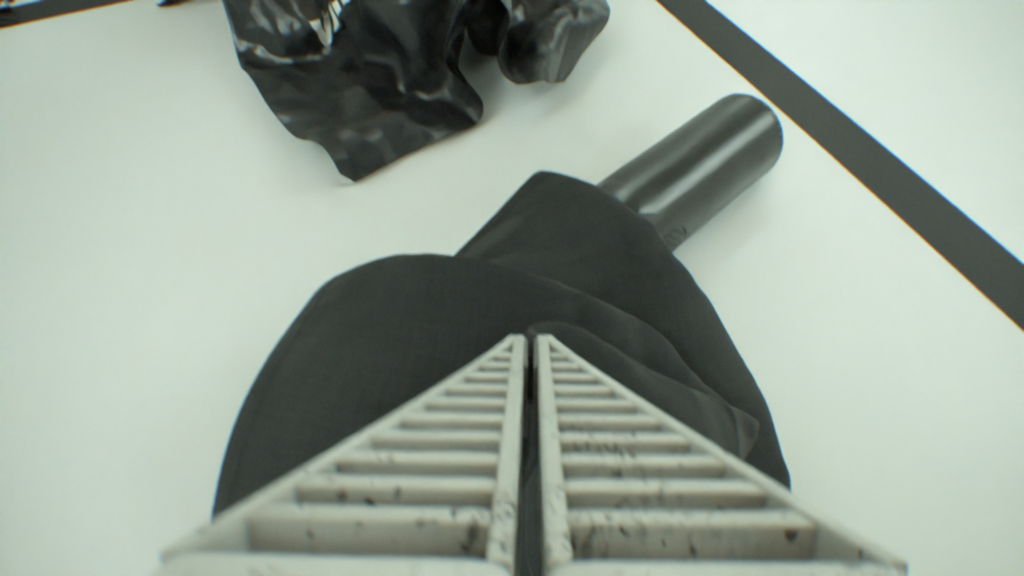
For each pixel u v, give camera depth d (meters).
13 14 0.451
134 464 0.234
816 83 0.386
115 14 0.448
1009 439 0.237
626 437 0.101
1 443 0.239
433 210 0.317
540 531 0.099
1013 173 0.334
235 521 0.075
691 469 0.091
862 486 0.227
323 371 0.210
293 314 0.277
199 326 0.274
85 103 0.379
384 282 0.226
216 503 0.206
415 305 0.216
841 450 0.236
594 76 0.391
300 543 0.077
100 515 0.222
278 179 0.333
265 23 0.383
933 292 0.283
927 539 0.215
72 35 0.430
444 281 0.217
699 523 0.075
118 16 0.446
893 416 0.244
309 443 0.202
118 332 0.272
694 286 0.250
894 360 0.260
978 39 0.420
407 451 0.095
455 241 0.304
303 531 0.076
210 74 0.397
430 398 0.119
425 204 0.320
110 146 0.352
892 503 0.223
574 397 0.124
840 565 0.065
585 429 0.108
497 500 0.080
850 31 0.425
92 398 0.251
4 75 0.400
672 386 0.207
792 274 0.290
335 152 0.317
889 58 0.404
